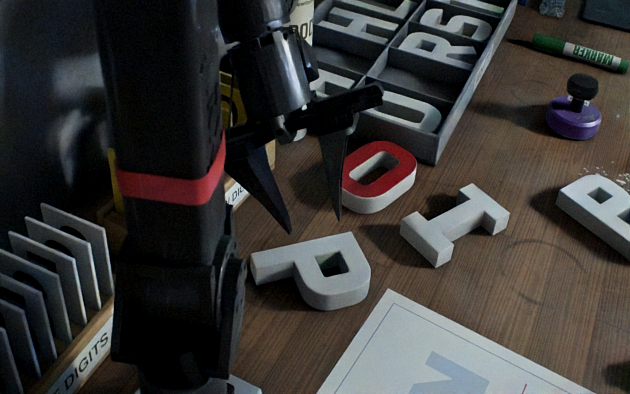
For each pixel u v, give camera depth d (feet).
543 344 1.979
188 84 1.129
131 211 1.316
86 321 1.761
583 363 1.939
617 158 2.683
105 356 1.831
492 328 2.009
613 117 2.900
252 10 1.758
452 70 2.937
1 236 2.040
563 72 3.153
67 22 2.034
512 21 3.502
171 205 1.292
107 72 1.134
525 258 2.235
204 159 1.239
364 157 2.462
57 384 1.656
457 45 3.162
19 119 1.972
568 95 3.006
